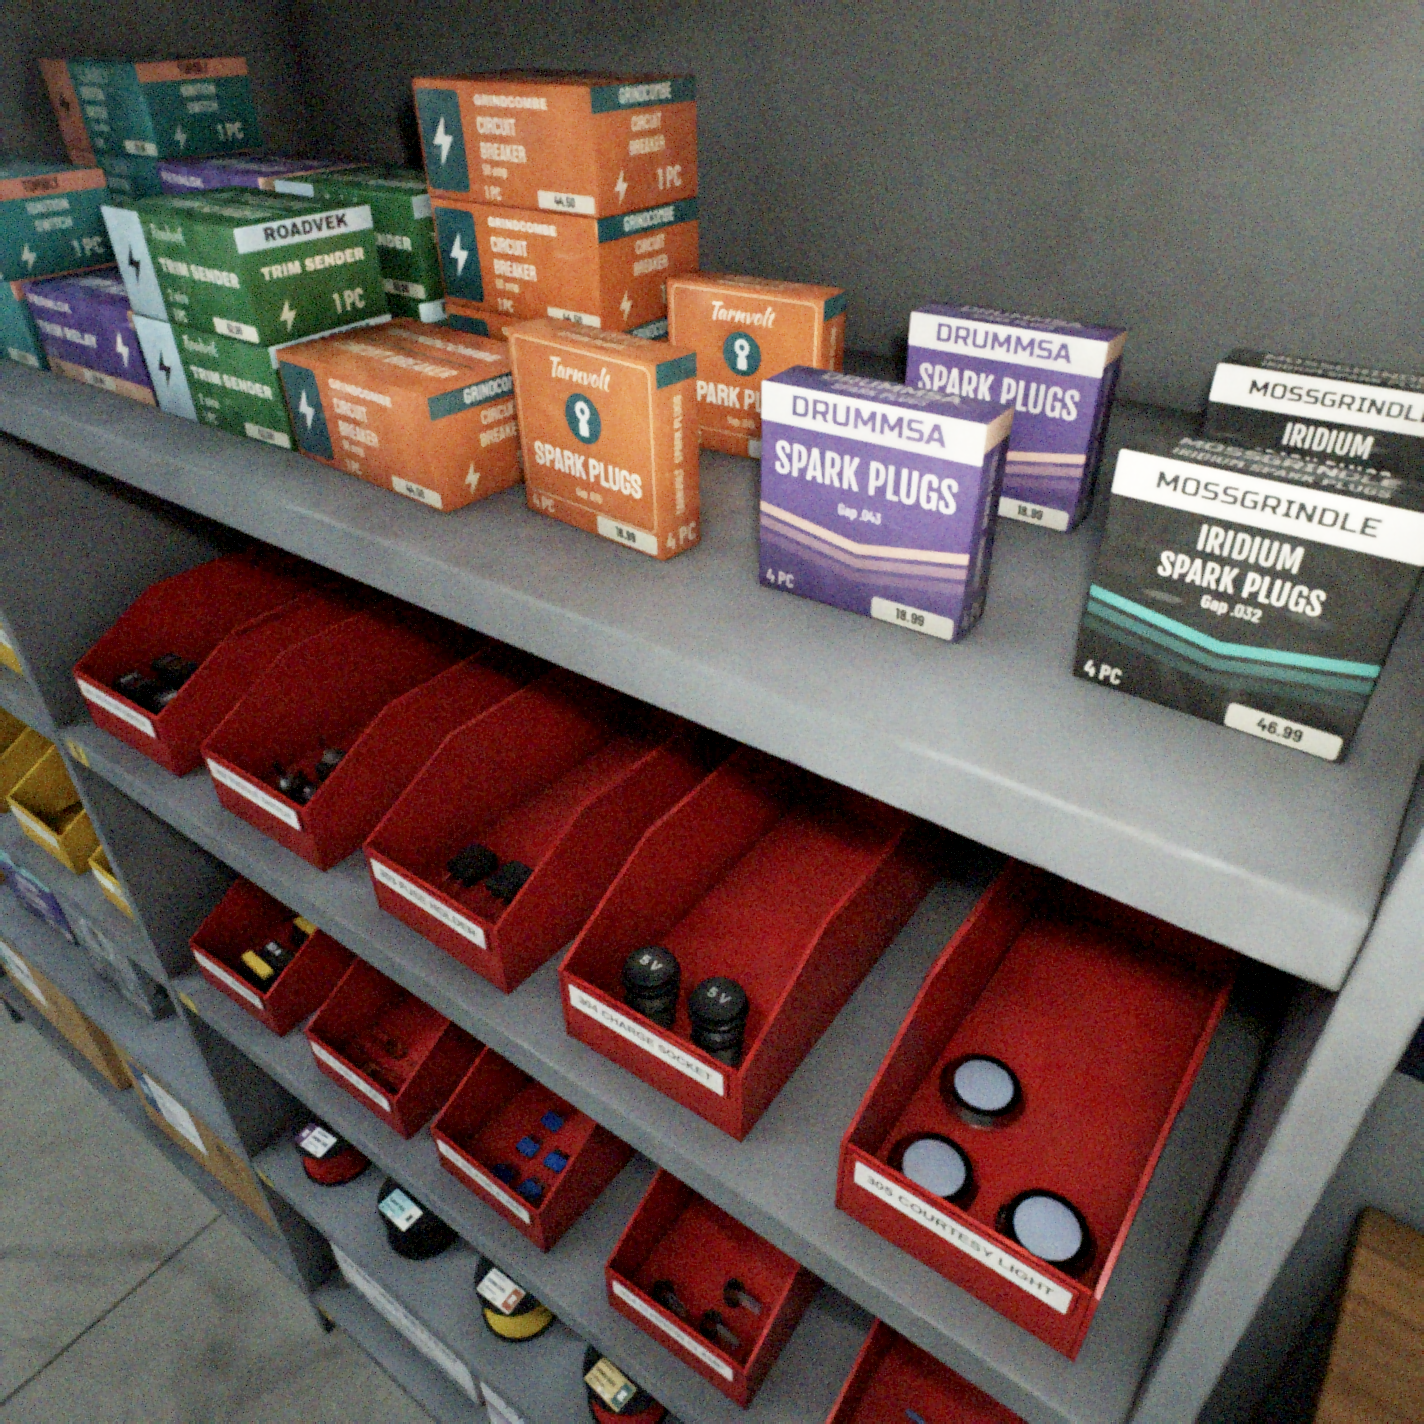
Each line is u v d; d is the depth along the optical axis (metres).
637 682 0.429
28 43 0.776
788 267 0.743
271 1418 1.513
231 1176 1.615
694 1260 0.890
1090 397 0.456
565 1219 0.906
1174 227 0.588
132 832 1.058
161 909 1.115
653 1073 0.631
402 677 0.977
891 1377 0.813
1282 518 0.321
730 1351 0.830
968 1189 0.573
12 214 0.676
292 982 1.075
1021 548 0.479
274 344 0.559
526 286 0.582
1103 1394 0.499
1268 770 0.344
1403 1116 0.774
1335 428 0.404
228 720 0.841
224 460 0.580
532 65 0.792
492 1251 0.909
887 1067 0.558
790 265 0.741
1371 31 0.501
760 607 0.437
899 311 0.708
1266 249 0.567
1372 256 0.541
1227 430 0.426
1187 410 0.629
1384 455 0.399
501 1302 1.136
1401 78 0.502
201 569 0.996
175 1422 1.510
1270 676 0.346
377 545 0.498
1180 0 0.539
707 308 0.541
